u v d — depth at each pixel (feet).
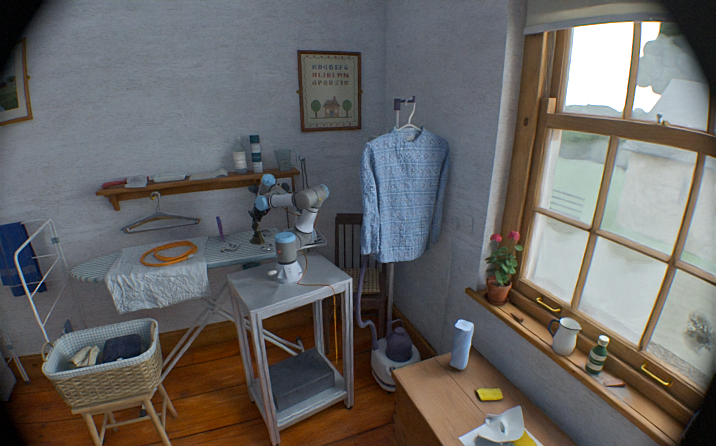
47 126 5.112
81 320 6.131
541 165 4.212
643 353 3.212
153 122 5.768
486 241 4.960
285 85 6.383
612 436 3.231
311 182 7.239
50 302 6.052
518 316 4.502
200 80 5.820
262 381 4.695
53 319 6.172
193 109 5.944
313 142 6.960
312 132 6.883
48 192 5.454
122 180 5.598
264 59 6.087
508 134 4.436
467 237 5.260
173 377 6.647
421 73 5.757
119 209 5.987
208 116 6.079
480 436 3.651
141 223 6.055
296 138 6.807
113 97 5.385
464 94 4.833
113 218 6.042
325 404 5.589
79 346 4.666
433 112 5.615
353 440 5.403
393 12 6.265
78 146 5.420
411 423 4.411
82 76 5.082
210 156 6.332
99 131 5.477
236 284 4.897
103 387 4.163
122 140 5.671
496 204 4.782
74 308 6.276
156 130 5.832
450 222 5.465
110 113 5.452
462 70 4.782
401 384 4.442
